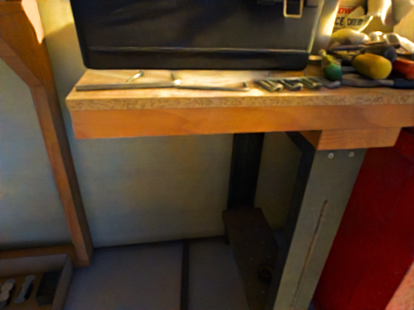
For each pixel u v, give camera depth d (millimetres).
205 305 1001
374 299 623
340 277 755
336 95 392
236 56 463
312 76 447
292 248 600
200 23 427
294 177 1198
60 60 814
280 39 461
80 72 840
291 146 1114
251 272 896
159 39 429
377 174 608
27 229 1088
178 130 376
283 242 631
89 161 991
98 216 1117
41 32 750
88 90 355
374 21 922
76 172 1003
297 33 460
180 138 1010
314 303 886
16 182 981
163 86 377
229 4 419
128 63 439
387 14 660
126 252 1182
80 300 992
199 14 420
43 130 811
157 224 1192
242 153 1066
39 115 788
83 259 1089
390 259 573
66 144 910
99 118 349
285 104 385
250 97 370
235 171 1102
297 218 560
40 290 985
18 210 1038
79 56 818
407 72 418
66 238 1144
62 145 873
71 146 951
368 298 642
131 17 406
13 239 1100
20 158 940
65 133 906
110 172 1028
